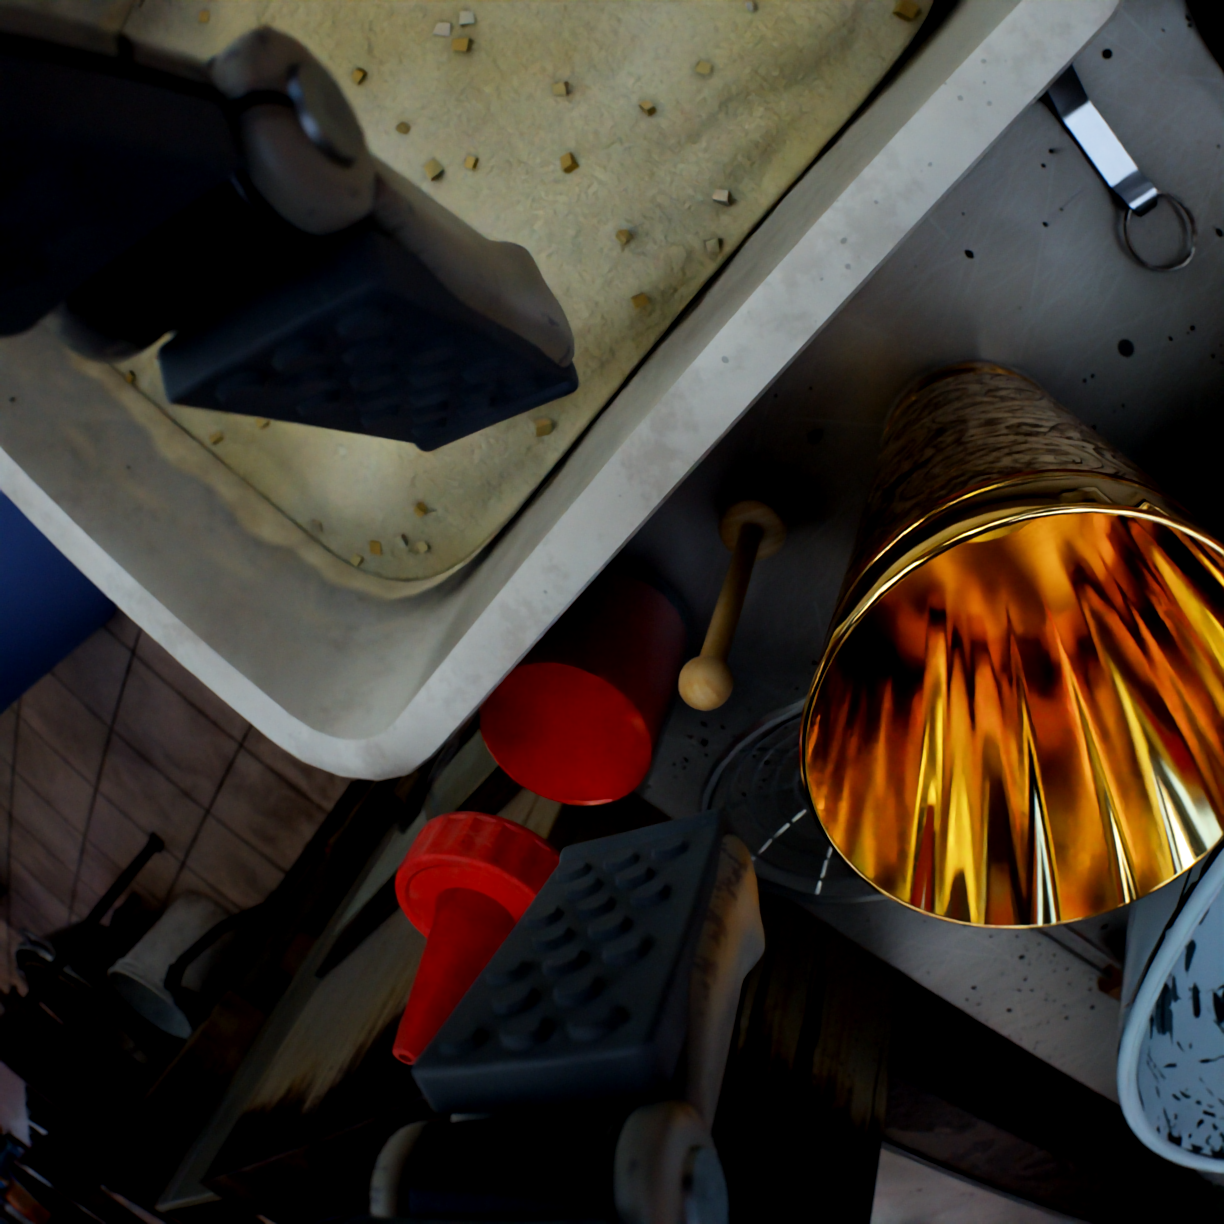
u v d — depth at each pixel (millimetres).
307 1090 428
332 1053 443
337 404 54
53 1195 1392
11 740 2191
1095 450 145
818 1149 338
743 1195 301
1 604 1342
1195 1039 223
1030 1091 447
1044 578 238
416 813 815
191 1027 1953
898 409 244
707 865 64
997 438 156
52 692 1981
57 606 1490
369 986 490
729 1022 55
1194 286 212
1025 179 215
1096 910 149
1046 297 230
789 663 315
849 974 434
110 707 1921
